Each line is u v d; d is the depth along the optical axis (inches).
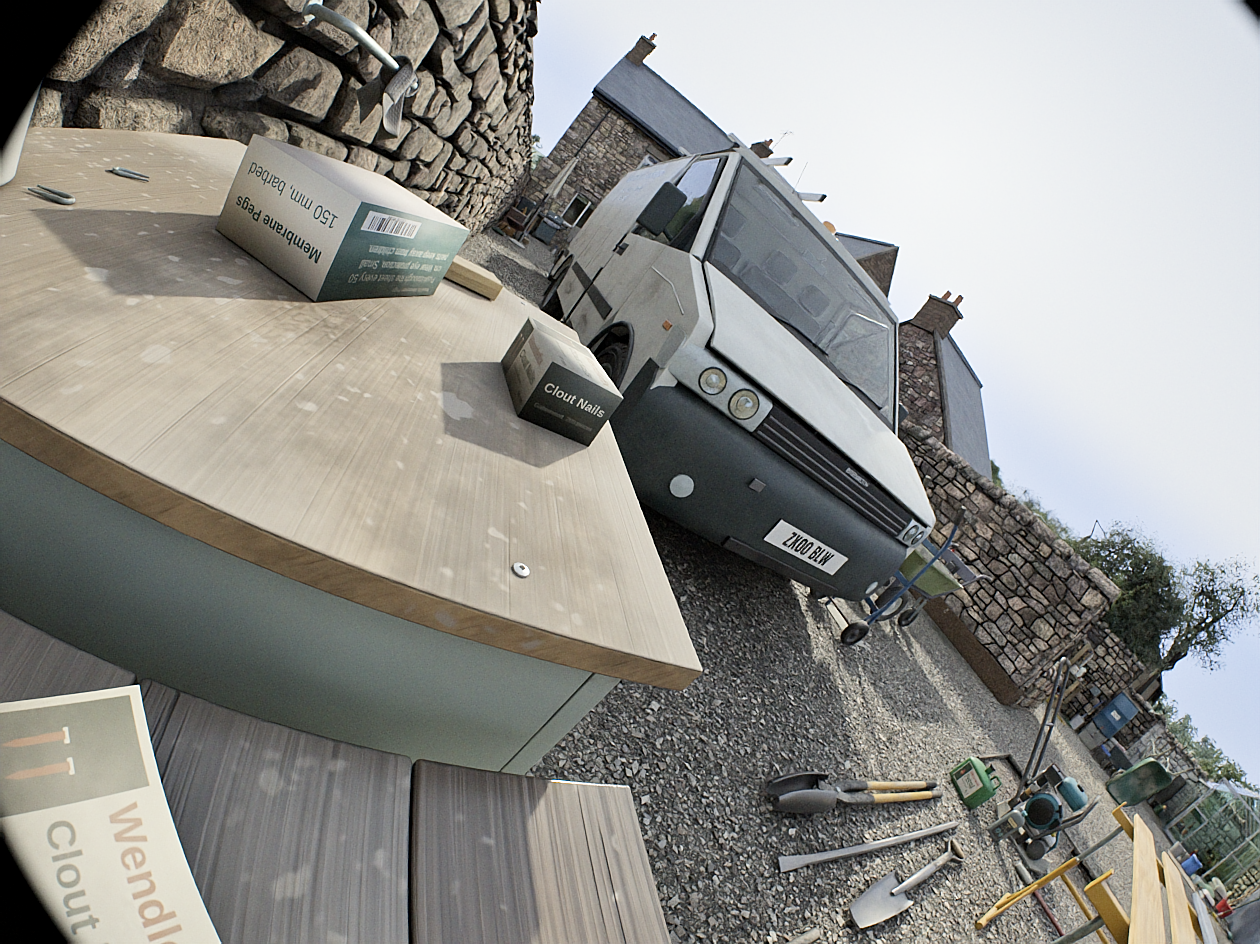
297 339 8.04
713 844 42.64
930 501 257.18
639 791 43.35
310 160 8.94
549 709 9.43
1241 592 284.95
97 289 4.57
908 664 135.93
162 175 8.37
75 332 3.86
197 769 4.10
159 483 3.94
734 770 54.12
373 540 5.94
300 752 5.40
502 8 43.27
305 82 21.56
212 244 8.07
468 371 12.61
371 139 38.64
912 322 559.59
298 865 4.18
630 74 569.88
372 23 23.27
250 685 6.92
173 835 2.52
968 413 550.18
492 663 8.17
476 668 8.14
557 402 12.62
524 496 9.54
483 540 7.61
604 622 8.02
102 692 2.80
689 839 41.66
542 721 9.63
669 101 618.15
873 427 91.89
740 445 67.66
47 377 3.20
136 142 8.42
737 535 74.51
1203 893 161.24
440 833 5.91
